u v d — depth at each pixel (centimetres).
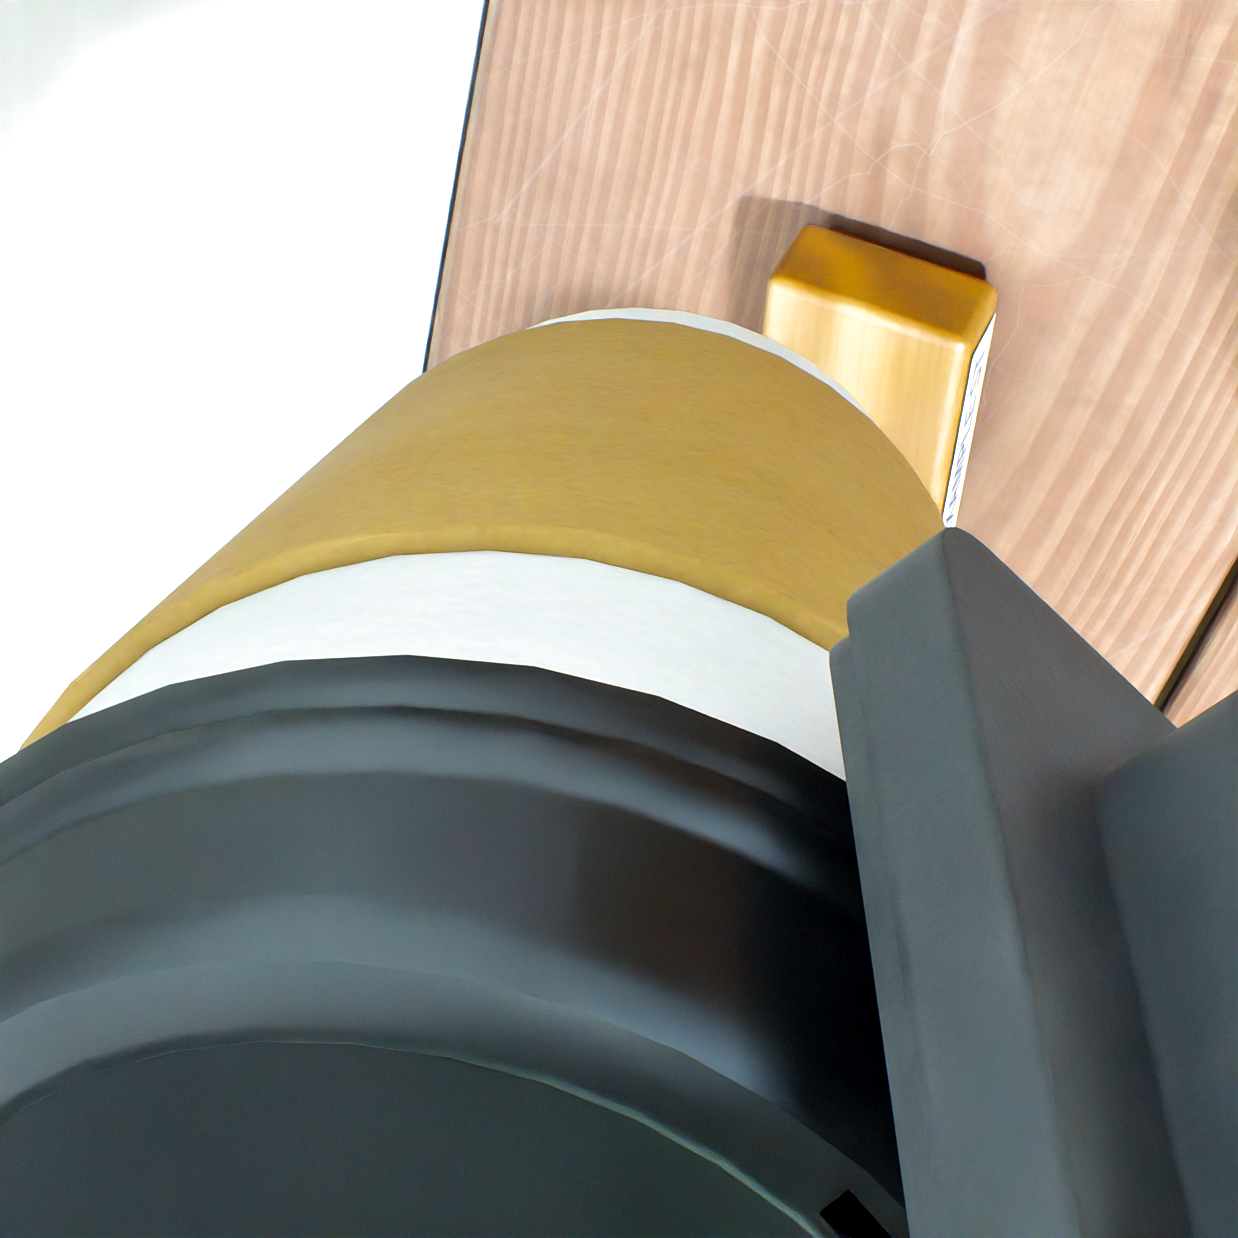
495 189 39.8
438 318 42.6
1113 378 37.2
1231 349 35.8
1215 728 10.0
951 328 35.6
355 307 38.8
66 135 26.2
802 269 36.3
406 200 38.7
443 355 43.1
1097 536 39.5
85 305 28.8
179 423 33.7
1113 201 34.9
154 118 28.2
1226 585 40.5
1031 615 11.0
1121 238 35.3
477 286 41.5
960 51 34.2
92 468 31.4
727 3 35.3
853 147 36.2
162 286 30.8
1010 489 39.6
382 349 41.2
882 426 37.2
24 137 25.3
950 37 34.1
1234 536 38.3
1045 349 37.3
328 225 35.8
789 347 36.9
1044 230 35.8
